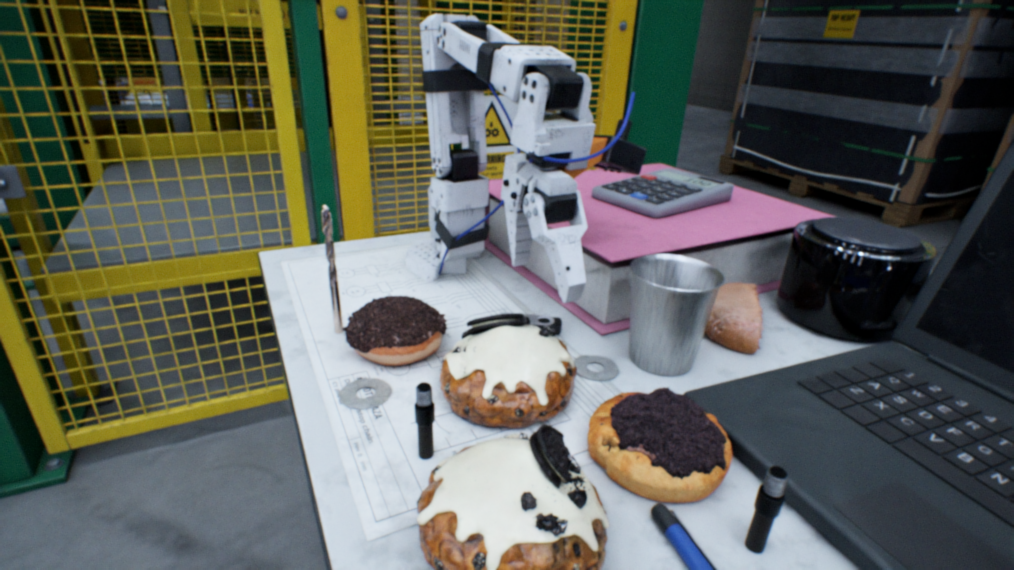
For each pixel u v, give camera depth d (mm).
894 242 481
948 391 412
